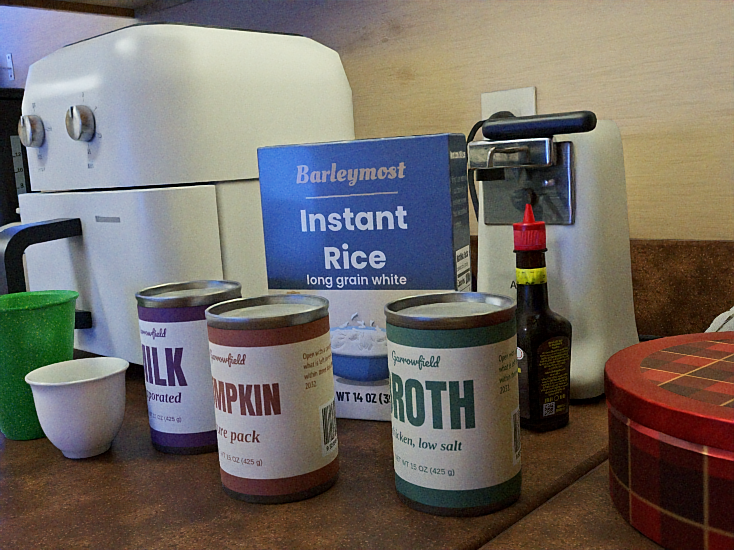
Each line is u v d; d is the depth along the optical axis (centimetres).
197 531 43.0
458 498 42.5
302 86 77.1
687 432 35.8
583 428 55.1
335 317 59.1
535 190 62.4
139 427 61.4
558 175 61.0
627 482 40.3
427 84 95.3
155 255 67.6
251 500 46.0
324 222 58.2
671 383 40.1
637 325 79.4
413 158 55.1
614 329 63.3
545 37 84.0
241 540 41.7
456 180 55.9
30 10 159.1
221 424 46.7
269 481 45.6
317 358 46.1
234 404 45.5
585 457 49.9
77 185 73.6
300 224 59.0
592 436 53.5
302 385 45.4
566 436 53.8
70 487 50.3
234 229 72.3
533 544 39.3
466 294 47.9
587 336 61.4
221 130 70.4
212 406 54.6
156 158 68.1
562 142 60.4
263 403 44.9
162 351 53.9
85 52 71.2
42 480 51.8
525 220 54.4
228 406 45.8
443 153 54.3
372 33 99.9
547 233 62.4
